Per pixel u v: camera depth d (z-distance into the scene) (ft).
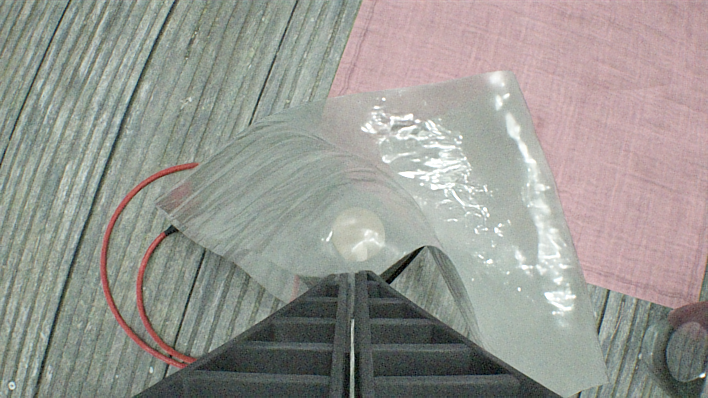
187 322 1.091
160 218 1.124
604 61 1.177
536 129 1.151
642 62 1.177
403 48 1.179
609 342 1.083
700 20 1.198
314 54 1.181
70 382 1.068
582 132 1.150
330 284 0.449
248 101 1.164
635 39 1.186
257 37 1.188
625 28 1.191
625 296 1.098
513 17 1.193
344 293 0.423
